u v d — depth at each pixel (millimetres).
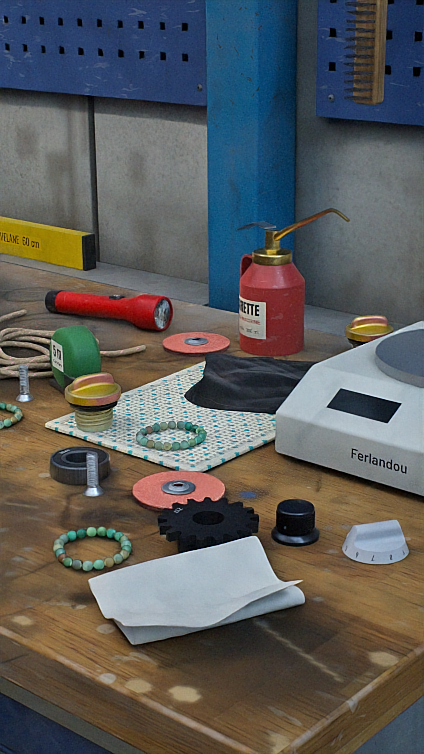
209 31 1495
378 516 1006
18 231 1857
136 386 1311
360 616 856
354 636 831
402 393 1070
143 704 764
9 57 1824
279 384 1285
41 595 888
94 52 1711
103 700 789
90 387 1168
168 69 1633
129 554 947
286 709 752
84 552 951
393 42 1409
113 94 1708
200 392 1240
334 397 1093
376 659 803
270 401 1246
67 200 1850
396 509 1018
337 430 1065
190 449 1131
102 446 1153
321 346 1436
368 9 1366
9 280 1737
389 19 1405
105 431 1175
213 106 1520
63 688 814
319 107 1495
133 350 1410
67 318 1555
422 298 1492
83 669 797
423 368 1089
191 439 1132
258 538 970
